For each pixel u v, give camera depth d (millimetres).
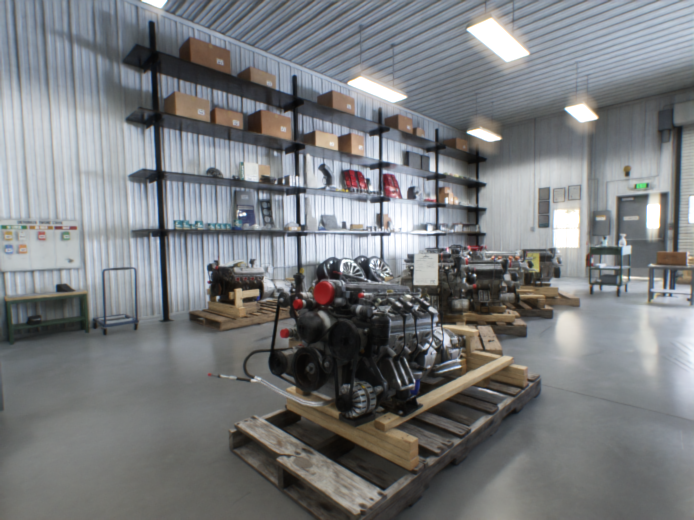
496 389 2307
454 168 11472
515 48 4984
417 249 10201
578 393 2549
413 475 1507
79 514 1482
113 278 5110
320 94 7614
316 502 1497
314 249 7624
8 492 1624
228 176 6253
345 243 8248
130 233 5223
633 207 9618
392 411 1686
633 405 2346
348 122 7793
